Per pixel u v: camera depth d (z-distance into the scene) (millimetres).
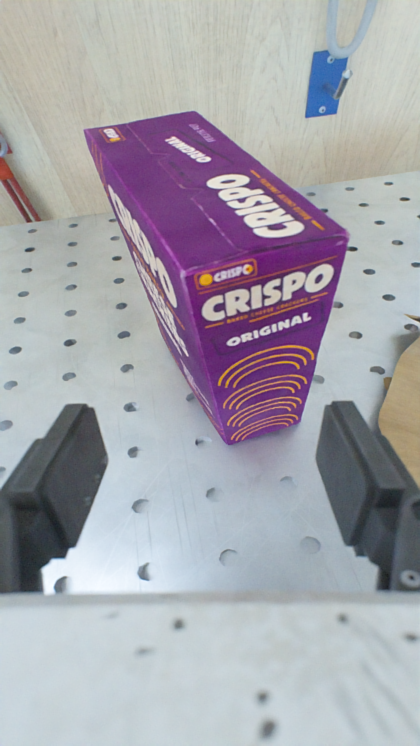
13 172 665
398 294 402
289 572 250
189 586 249
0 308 430
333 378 342
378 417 293
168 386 348
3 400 351
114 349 380
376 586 86
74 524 99
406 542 71
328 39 527
